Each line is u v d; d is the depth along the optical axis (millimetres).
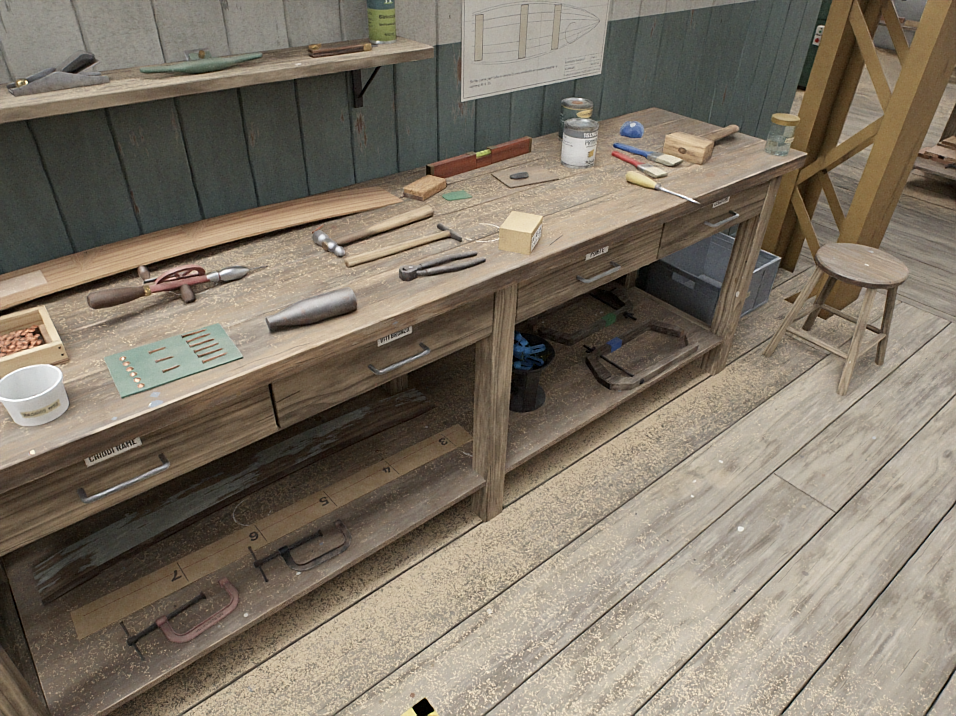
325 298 1262
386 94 1772
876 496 2145
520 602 1797
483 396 1747
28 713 1238
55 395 1022
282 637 1697
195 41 1419
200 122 1502
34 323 1220
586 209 1739
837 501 2122
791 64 3027
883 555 1958
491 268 1468
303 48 1545
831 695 1616
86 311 1283
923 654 1709
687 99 2644
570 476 2177
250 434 1269
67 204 1408
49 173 1361
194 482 1869
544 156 2052
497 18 1883
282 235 1568
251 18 1469
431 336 1467
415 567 1877
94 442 1026
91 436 1018
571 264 1676
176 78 1304
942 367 2728
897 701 1609
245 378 1150
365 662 1650
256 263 1455
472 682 1616
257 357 1180
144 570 1634
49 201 1384
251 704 1560
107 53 1328
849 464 2259
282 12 1505
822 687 1632
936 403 2538
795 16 2863
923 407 2516
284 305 1321
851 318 2727
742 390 2568
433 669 1640
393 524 1770
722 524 2033
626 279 2807
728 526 2027
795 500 2120
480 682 1617
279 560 1669
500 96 2025
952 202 4148
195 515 1738
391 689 1597
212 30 1430
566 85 2181
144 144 1449
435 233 1599
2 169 1306
